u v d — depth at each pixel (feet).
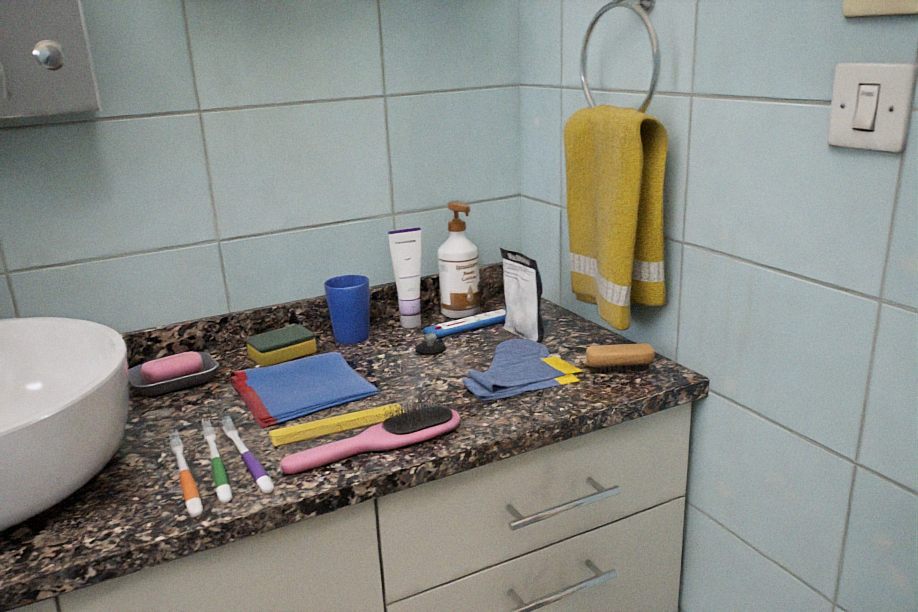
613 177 3.495
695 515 3.832
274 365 3.783
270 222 4.103
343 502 2.856
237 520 2.684
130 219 3.791
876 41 2.540
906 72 2.441
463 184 4.548
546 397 3.439
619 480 3.571
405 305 4.297
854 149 2.685
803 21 2.769
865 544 2.956
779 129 2.949
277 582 2.906
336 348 4.108
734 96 3.114
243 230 4.052
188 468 3.006
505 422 3.237
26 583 2.420
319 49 3.959
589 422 3.292
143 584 2.667
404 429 3.066
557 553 3.527
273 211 4.093
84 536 2.615
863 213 2.700
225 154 3.902
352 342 4.144
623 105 3.732
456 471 3.049
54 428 2.513
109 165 3.680
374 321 4.474
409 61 4.188
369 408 3.421
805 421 3.103
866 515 2.927
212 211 3.954
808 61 2.781
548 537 3.472
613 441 3.481
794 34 2.812
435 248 4.587
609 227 3.547
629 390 3.465
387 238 4.430
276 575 2.895
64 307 3.772
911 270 2.582
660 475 3.686
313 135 4.072
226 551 2.773
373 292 4.434
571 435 3.267
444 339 4.156
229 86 3.818
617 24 3.661
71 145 3.585
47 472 2.535
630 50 3.614
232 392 3.648
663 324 3.774
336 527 2.953
